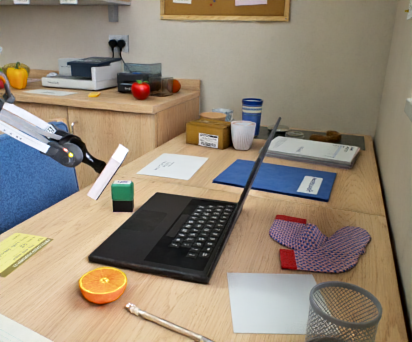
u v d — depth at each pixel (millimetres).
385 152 1273
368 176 1215
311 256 751
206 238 787
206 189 1080
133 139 1567
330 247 779
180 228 824
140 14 1939
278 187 1091
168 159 1320
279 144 1449
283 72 1793
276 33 1753
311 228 804
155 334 555
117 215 913
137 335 553
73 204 964
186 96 1774
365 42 1646
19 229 837
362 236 836
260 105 1607
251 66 1833
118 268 708
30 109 1696
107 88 1907
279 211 956
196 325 575
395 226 890
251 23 1776
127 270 703
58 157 609
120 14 1974
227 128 1450
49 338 543
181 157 1345
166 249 743
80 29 2073
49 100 1621
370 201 1029
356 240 812
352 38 1658
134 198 1009
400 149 976
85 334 552
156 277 685
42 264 714
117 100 1579
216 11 1803
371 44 1641
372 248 799
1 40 2264
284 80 1802
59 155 608
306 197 1042
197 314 597
